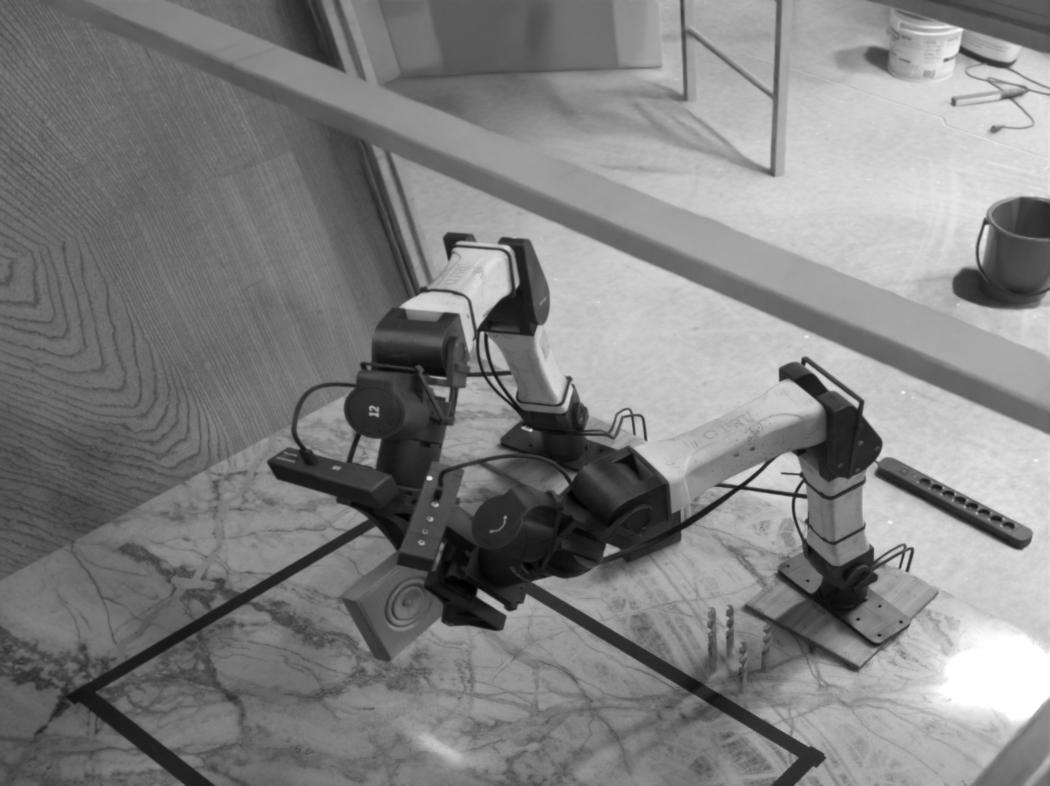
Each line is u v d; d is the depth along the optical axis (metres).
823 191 3.451
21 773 1.173
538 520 0.854
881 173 3.538
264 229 1.329
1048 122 3.812
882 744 1.234
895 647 1.327
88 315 1.224
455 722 1.234
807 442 0.963
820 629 1.328
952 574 2.386
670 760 1.211
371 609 1.012
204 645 1.294
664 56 4.062
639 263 3.147
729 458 0.925
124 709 1.231
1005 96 3.891
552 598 1.360
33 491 1.308
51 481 1.318
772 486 2.551
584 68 3.944
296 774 1.183
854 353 2.899
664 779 1.194
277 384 1.494
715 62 4.043
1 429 1.228
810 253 3.212
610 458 0.906
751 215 3.341
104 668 1.267
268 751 1.201
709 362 2.853
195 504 1.447
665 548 1.423
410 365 0.947
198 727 1.218
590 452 1.511
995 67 4.093
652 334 2.925
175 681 1.258
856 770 1.210
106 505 1.401
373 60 3.741
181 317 1.316
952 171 3.563
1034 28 0.726
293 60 0.572
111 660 1.275
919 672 1.303
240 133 1.229
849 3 4.449
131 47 1.085
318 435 1.545
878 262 3.192
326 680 1.266
